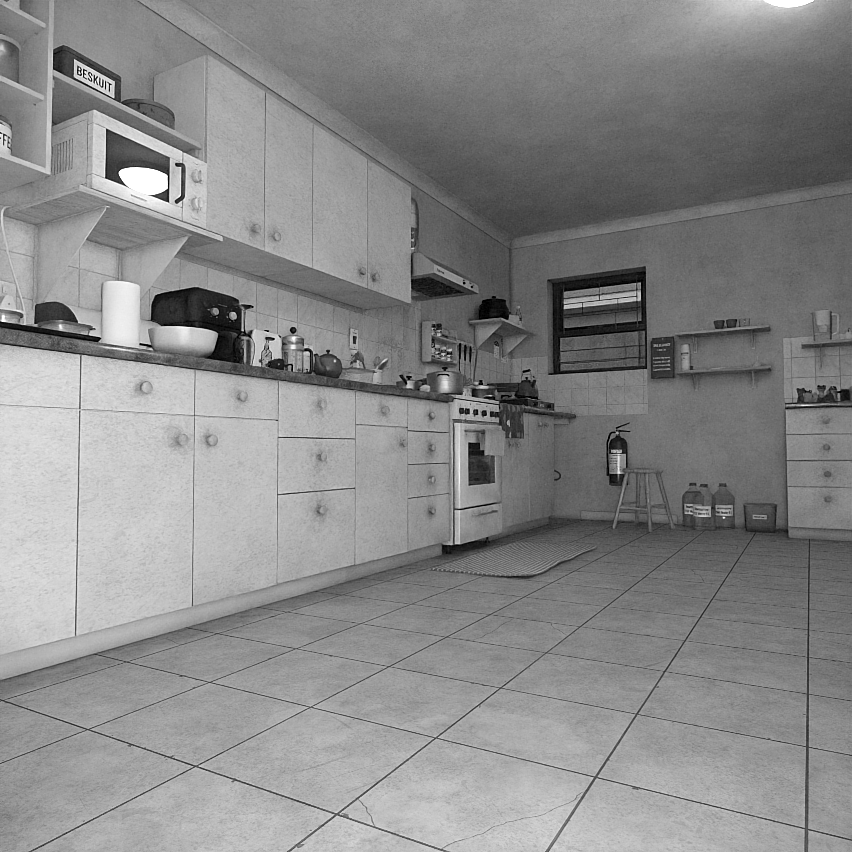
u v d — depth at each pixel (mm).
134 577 1995
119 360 1968
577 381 5723
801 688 1643
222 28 3011
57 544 1794
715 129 3969
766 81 3452
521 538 4442
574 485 5705
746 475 5042
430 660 1867
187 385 2181
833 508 4266
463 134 4026
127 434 1985
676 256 5350
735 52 3200
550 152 4272
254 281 3257
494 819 1063
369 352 4097
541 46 3149
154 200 2288
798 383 4890
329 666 1817
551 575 3129
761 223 5050
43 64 2087
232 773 1216
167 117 2500
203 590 2220
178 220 2339
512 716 1474
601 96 3596
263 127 2874
